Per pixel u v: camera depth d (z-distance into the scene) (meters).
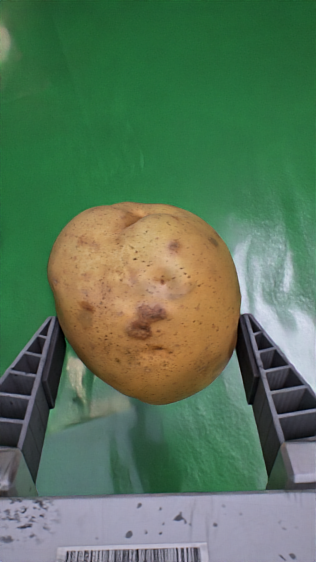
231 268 0.154
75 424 0.322
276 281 0.347
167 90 0.415
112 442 0.317
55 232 0.375
